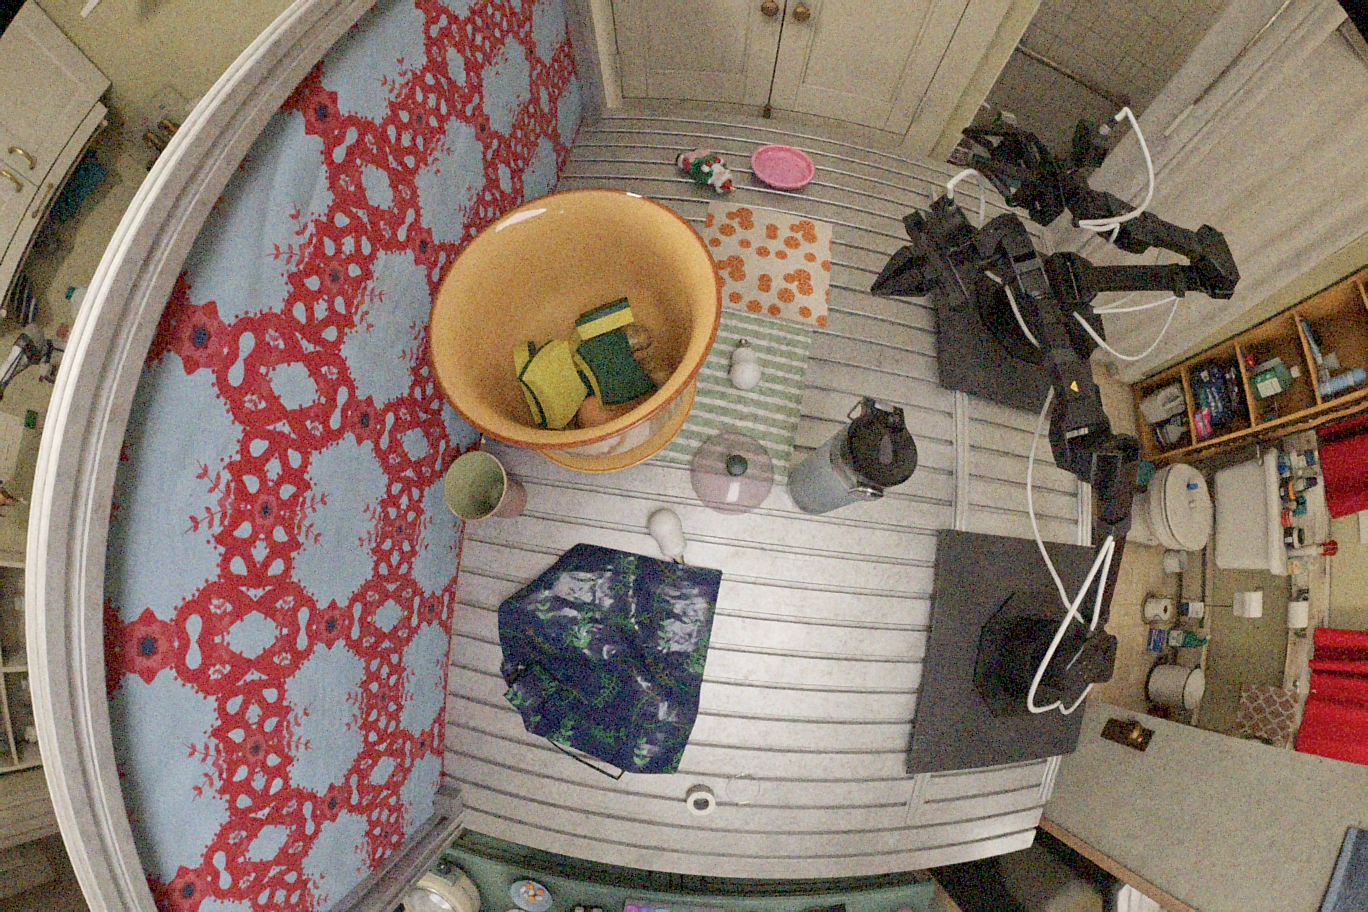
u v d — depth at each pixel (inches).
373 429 15.92
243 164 6.77
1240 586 42.98
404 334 16.86
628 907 23.30
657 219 17.50
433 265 17.73
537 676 22.67
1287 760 9.16
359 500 15.52
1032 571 23.73
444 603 23.42
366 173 11.72
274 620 10.96
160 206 4.26
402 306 16.26
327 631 13.71
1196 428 48.88
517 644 23.66
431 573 21.82
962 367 25.93
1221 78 10.56
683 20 25.04
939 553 25.04
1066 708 22.09
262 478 10.37
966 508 24.67
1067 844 23.62
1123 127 40.90
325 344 12.33
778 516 25.51
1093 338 24.26
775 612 24.59
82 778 2.58
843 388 26.72
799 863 21.85
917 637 24.23
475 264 17.47
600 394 20.85
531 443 15.48
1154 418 59.89
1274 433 33.25
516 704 21.52
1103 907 15.83
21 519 17.09
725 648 24.73
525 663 24.03
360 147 10.90
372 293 14.17
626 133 30.50
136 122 18.15
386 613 17.78
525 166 23.81
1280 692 26.32
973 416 26.47
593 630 23.32
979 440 26.19
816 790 22.75
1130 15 21.88
